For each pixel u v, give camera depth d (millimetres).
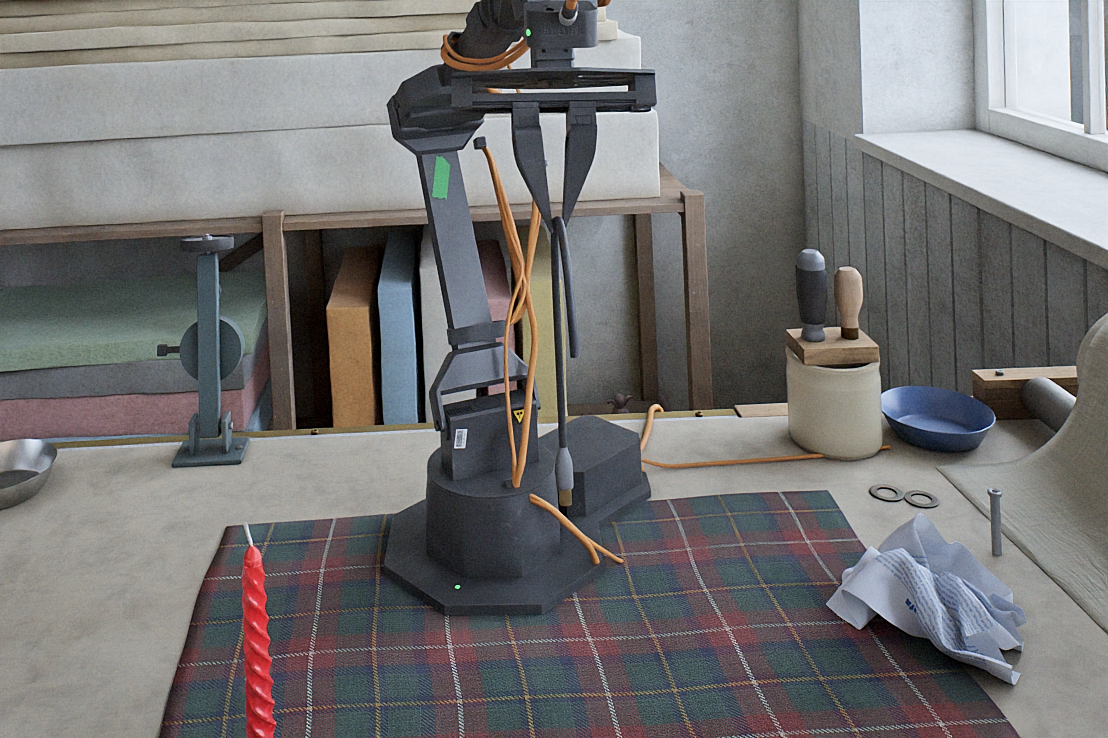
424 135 1088
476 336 1016
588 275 3039
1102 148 2075
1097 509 1016
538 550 960
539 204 749
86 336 2494
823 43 2806
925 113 2563
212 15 2404
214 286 1239
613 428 1123
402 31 2410
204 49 2394
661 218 3031
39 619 939
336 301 2495
